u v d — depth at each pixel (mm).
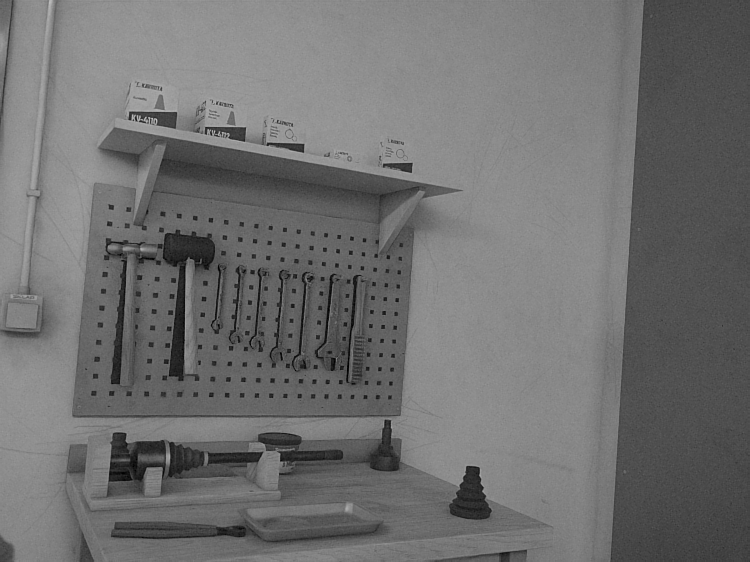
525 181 2219
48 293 1580
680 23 2188
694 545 1989
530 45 2232
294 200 1856
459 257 2100
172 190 1709
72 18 1606
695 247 2071
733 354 1937
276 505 1346
